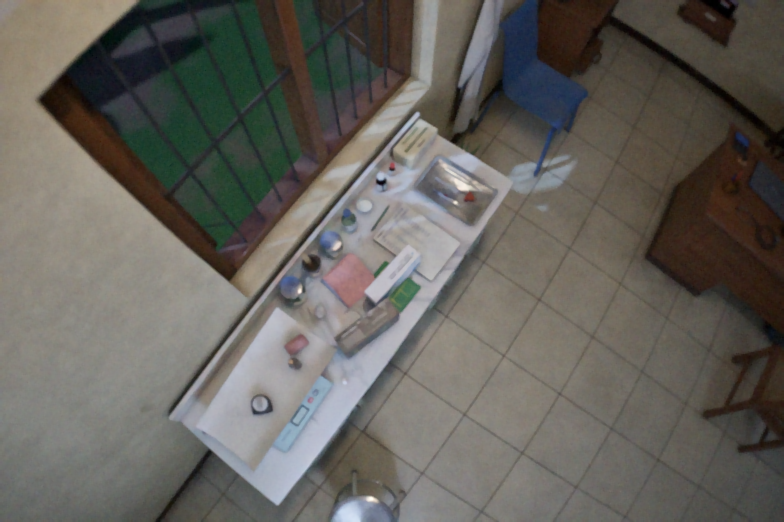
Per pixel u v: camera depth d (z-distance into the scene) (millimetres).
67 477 1107
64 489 1117
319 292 1781
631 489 2248
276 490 1532
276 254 1715
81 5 494
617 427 2375
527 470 2312
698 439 2324
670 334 2549
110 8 543
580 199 2844
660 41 3205
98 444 1202
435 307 2618
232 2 900
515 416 2414
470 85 2240
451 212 1864
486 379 2484
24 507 937
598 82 3179
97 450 1212
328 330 1732
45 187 627
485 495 2272
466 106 2389
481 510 2244
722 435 2321
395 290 1780
